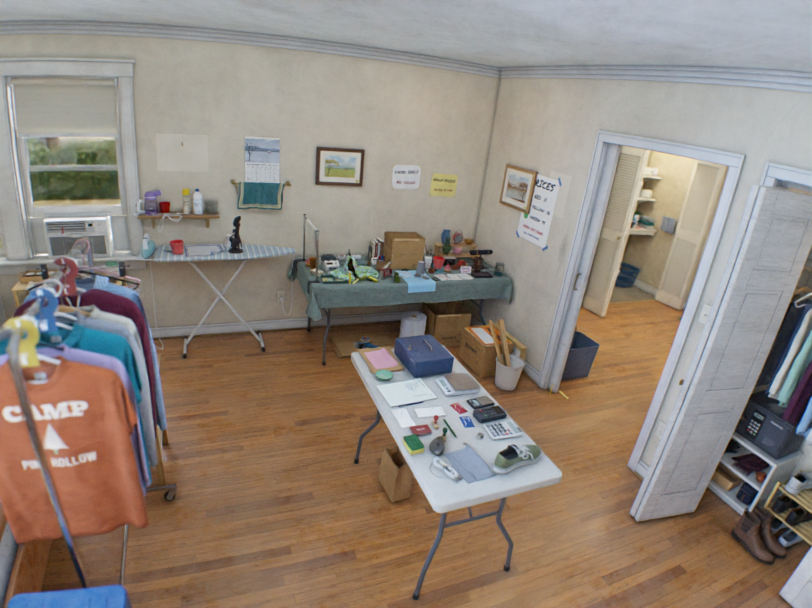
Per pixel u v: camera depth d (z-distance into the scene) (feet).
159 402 6.519
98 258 12.031
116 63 10.526
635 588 7.586
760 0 3.846
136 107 11.146
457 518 8.765
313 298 12.106
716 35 5.601
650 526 8.922
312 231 12.292
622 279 22.450
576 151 11.582
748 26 4.827
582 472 10.267
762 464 9.526
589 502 9.434
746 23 4.729
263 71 11.905
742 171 7.786
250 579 7.135
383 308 16.116
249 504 8.531
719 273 8.363
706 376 7.673
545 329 13.127
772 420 8.771
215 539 7.731
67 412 4.279
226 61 11.489
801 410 7.987
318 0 6.938
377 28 9.218
